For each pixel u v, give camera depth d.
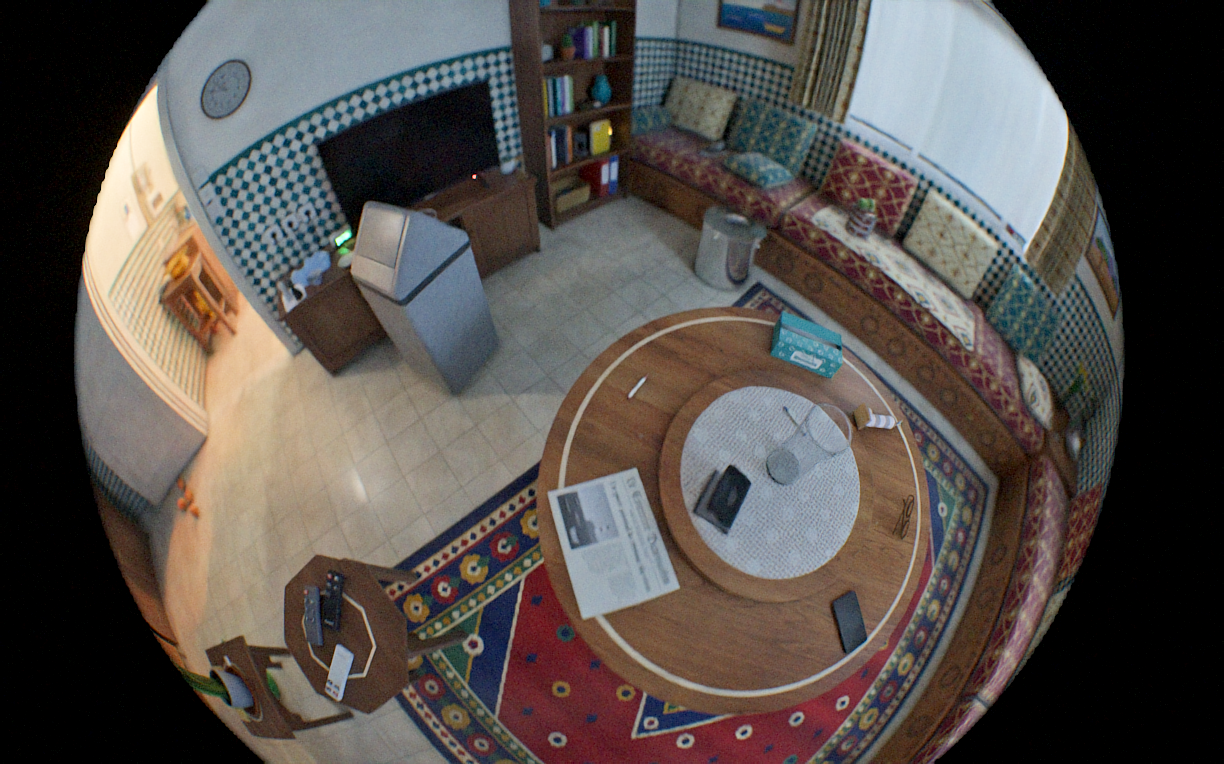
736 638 0.544
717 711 0.442
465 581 1.060
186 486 1.030
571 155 2.051
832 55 1.237
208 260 1.561
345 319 1.453
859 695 0.666
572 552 0.667
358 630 0.561
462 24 1.188
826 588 0.585
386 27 0.957
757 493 0.714
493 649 0.913
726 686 0.478
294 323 1.233
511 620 0.986
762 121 1.904
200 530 0.907
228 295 1.859
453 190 1.702
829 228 1.632
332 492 1.215
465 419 1.471
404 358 1.536
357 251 1.071
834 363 0.886
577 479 0.772
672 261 2.118
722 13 1.628
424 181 1.483
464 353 1.469
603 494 0.746
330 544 1.074
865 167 1.550
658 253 2.164
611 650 0.544
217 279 1.703
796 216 1.717
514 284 1.984
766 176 1.753
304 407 1.462
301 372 1.596
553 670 0.879
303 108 0.956
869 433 0.817
